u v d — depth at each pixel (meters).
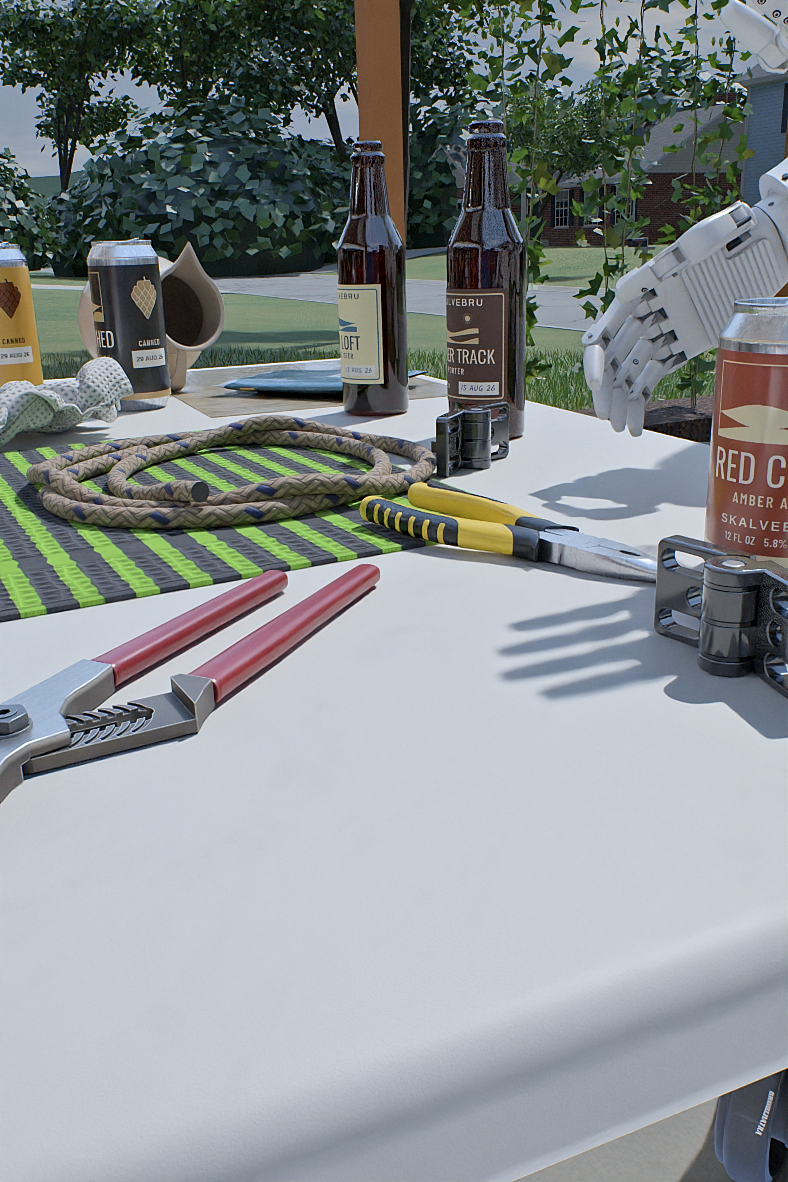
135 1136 0.189
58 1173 0.182
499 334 0.781
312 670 0.388
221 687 0.357
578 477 0.683
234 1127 0.192
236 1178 0.190
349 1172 0.198
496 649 0.402
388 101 4.374
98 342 0.995
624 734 0.331
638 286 0.623
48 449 0.815
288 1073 0.201
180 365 1.112
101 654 0.409
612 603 0.449
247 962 0.231
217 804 0.297
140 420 0.956
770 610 0.356
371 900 0.252
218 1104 0.195
